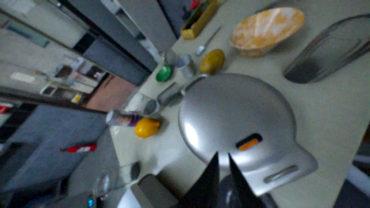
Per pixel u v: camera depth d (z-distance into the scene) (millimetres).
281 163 107
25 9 866
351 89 152
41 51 2630
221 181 175
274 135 114
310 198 129
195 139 159
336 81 164
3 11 802
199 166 210
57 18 1002
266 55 245
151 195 179
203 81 208
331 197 122
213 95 176
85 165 1712
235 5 409
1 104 962
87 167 1653
